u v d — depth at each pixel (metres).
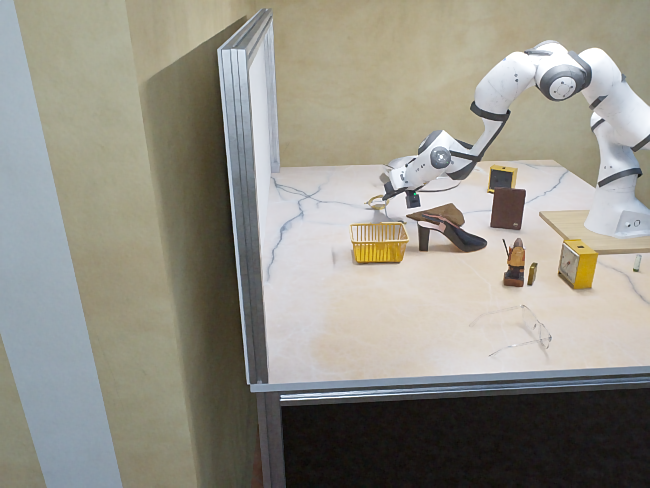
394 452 2.242
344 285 1.575
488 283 1.576
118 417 1.081
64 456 1.117
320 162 3.105
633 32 2.880
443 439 2.303
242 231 1.045
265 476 1.316
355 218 2.018
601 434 2.318
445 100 2.989
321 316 1.430
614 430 2.337
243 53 0.916
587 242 1.770
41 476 1.136
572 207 2.091
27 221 0.909
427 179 1.767
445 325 1.387
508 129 3.066
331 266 1.681
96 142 0.860
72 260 0.940
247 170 0.998
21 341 1.002
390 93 2.963
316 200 2.188
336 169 2.546
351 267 1.673
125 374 1.040
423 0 2.781
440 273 1.633
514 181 2.192
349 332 1.364
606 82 1.581
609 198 1.787
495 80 1.613
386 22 2.817
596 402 2.493
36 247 0.928
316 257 1.737
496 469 2.159
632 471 2.142
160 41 0.962
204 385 1.265
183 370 1.068
